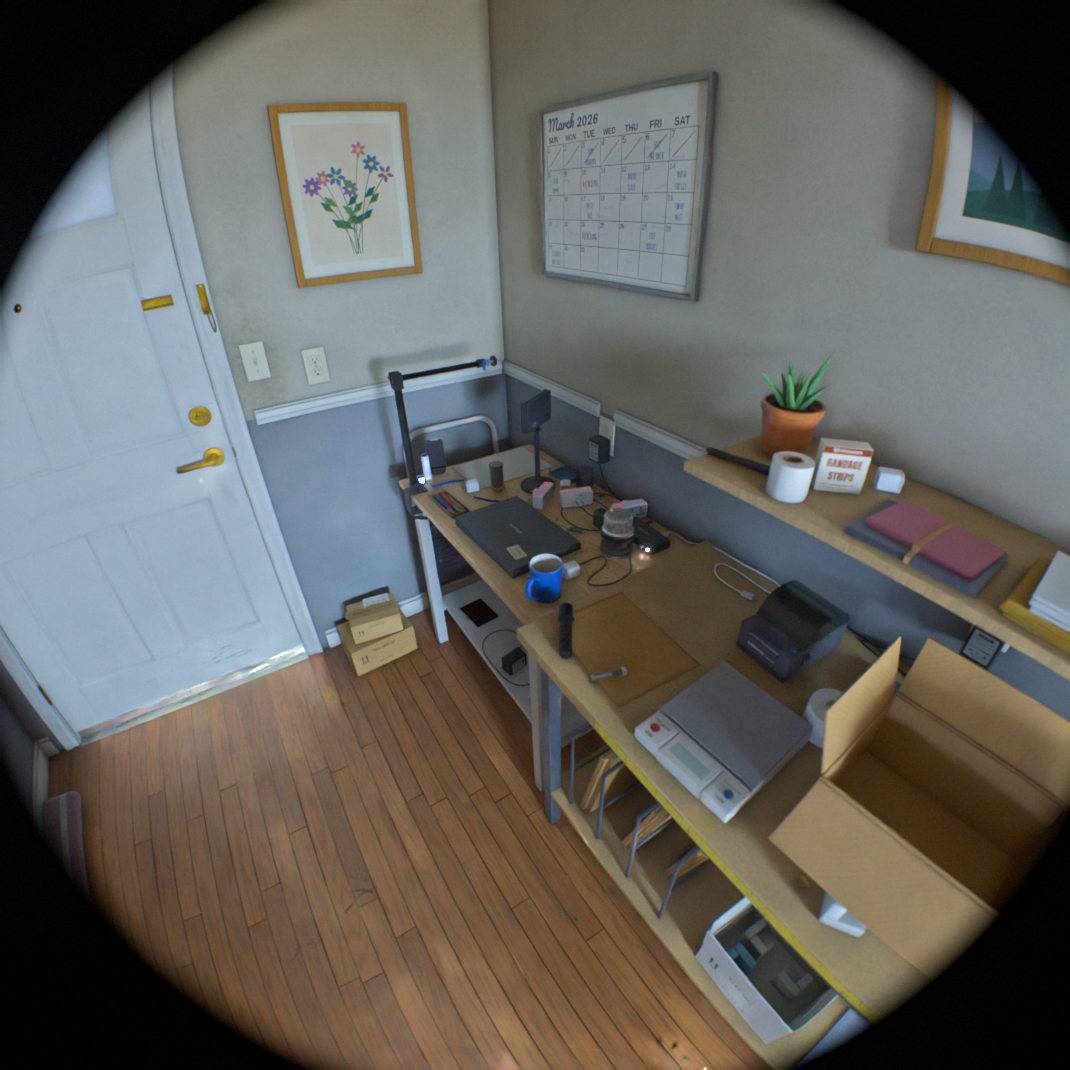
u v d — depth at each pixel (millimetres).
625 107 1128
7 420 1197
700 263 1120
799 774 805
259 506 1730
